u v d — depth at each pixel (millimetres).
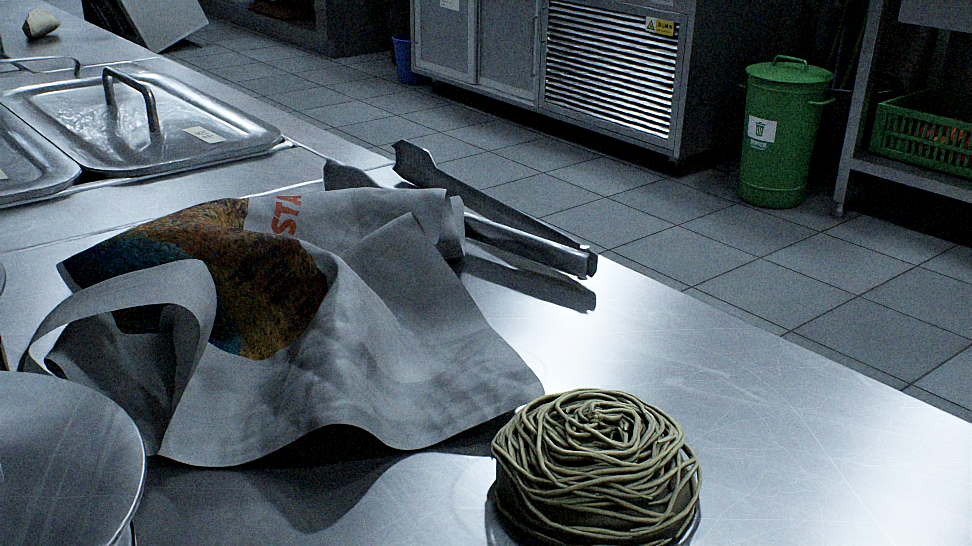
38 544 238
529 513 368
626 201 2991
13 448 269
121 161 754
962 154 2662
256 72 4488
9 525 242
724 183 3158
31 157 765
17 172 738
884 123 2754
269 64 4643
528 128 3712
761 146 2874
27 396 299
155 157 764
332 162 687
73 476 262
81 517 248
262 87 4232
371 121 3768
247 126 848
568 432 377
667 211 2917
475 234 617
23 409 290
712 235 2748
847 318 2287
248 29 5432
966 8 2410
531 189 3079
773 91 2783
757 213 2912
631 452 370
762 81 2794
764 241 2713
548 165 3304
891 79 3141
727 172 3228
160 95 955
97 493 257
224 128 855
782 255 2624
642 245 2674
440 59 4003
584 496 360
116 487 260
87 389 306
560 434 383
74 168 737
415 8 4038
